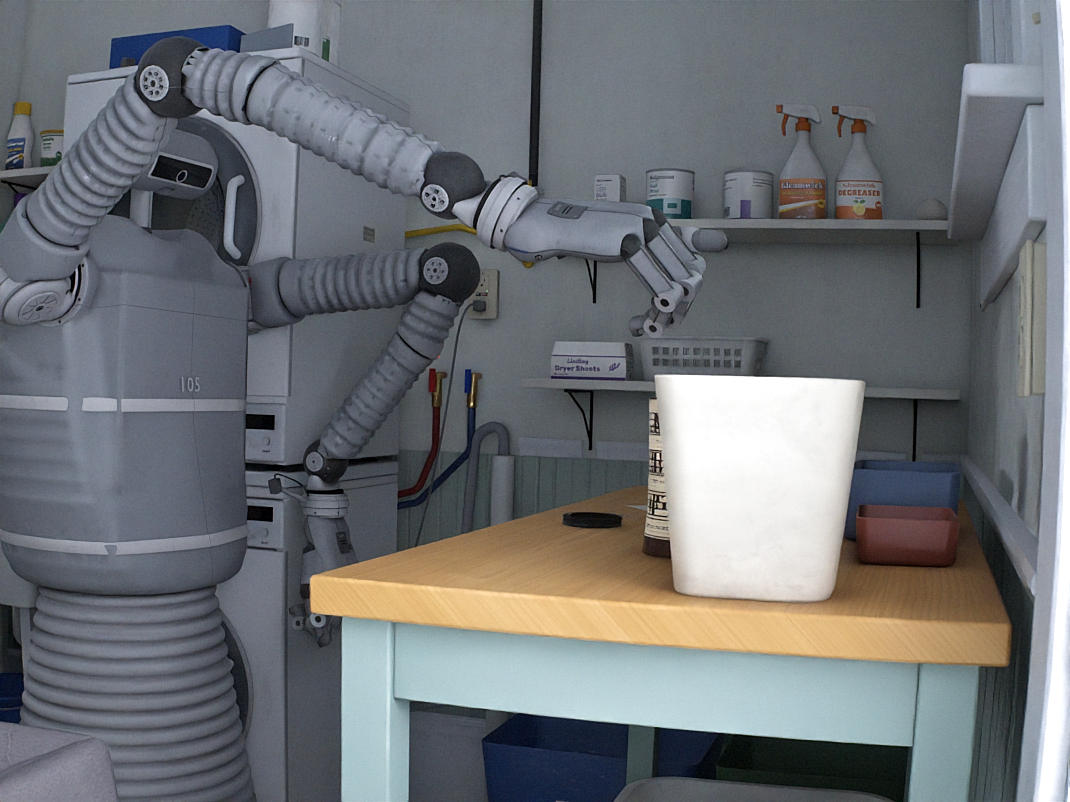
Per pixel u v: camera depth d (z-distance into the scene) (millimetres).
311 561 2182
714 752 2563
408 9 3027
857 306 2687
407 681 1003
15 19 3375
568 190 2896
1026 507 1095
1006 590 1223
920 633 848
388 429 2865
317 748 2552
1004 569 1271
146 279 1909
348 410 2186
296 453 2449
